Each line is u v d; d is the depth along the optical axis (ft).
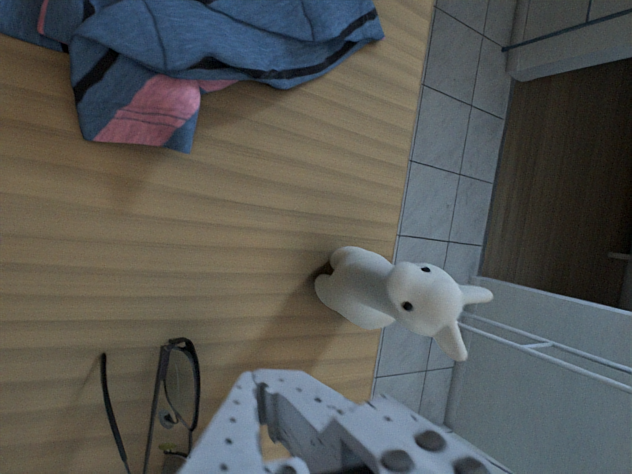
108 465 0.730
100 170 0.656
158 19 0.577
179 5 0.598
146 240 0.710
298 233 0.872
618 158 7.904
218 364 0.817
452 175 5.401
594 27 4.708
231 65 0.655
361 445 0.268
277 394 0.408
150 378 0.748
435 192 5.274
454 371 5.983
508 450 5.185
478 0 5.193
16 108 0.587
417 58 0.979
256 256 0.827
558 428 4.681
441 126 5.159
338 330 0.970
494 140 5.767
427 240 5.323
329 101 0.866
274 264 0.852
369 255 0.777
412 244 5.186
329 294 0.797
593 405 4.388
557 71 5.370
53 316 0.650
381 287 0.649
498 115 5.735
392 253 1.027
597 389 4.369
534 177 6.436
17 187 0.601
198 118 0.727
